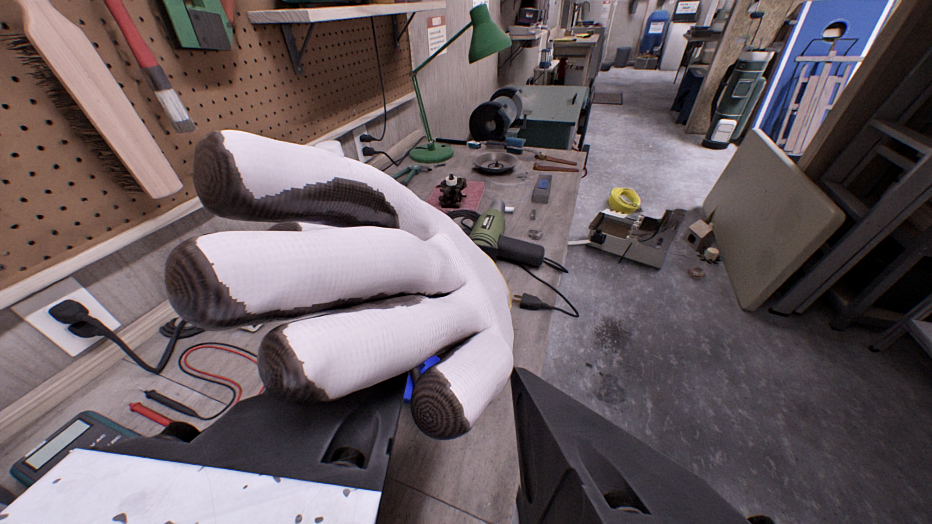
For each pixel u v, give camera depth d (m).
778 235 1.661
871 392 1.404
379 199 0.084
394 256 0.074
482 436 0.451
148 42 0.523
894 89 1.411
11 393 0.478
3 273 0.434
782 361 1.531
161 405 0.505
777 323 1.701
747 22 3.225
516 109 1.511
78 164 0.477
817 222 1.447
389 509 0.390
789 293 1.652
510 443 0.442
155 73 0.489
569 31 4.329
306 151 0.067
